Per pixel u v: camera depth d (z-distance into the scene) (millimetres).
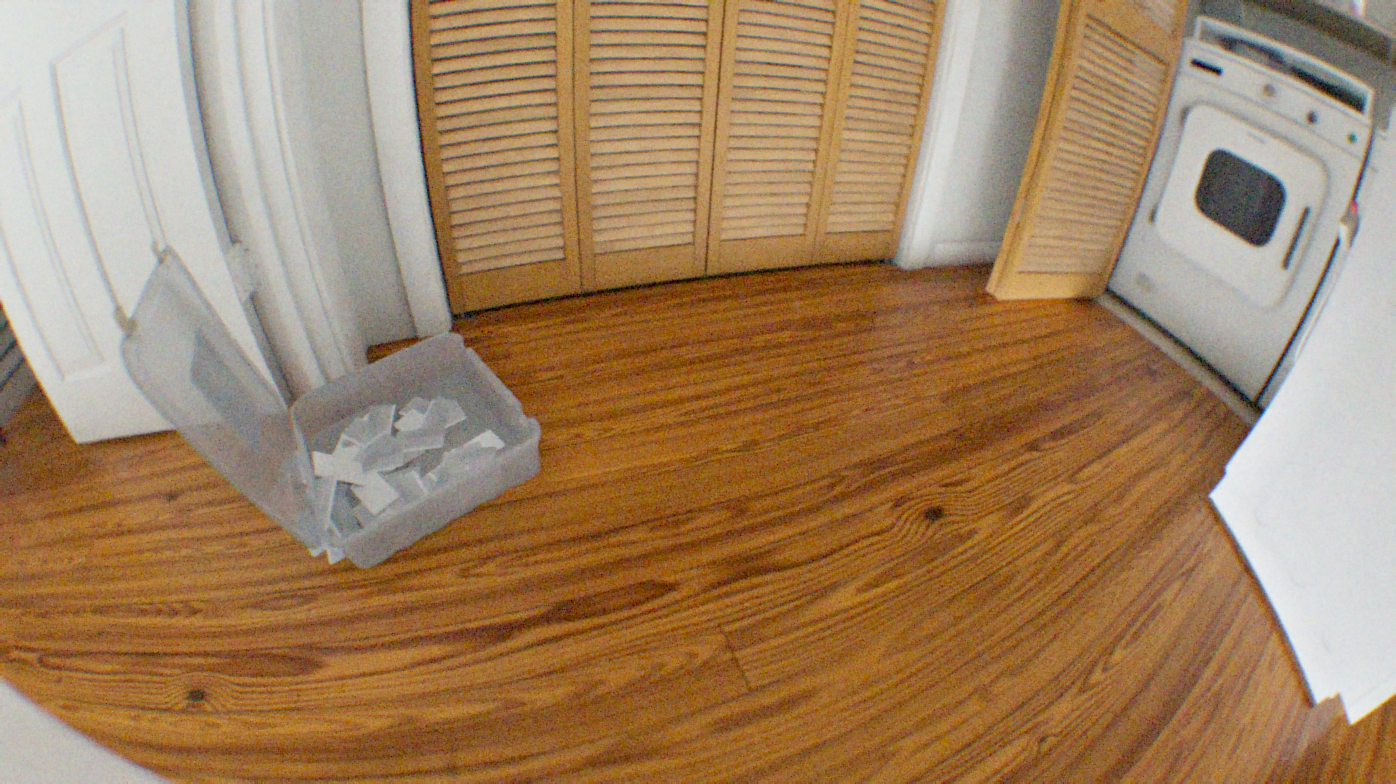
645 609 576
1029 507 728
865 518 707
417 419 787
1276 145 738
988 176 1327
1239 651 460
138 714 272
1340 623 331
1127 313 1395
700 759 436
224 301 584
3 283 288
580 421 828
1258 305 928
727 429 839
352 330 823
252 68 446
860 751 444
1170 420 937
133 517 496
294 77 531
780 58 960
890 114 1139
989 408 928
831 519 704
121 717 252
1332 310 432
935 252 1416
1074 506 729
